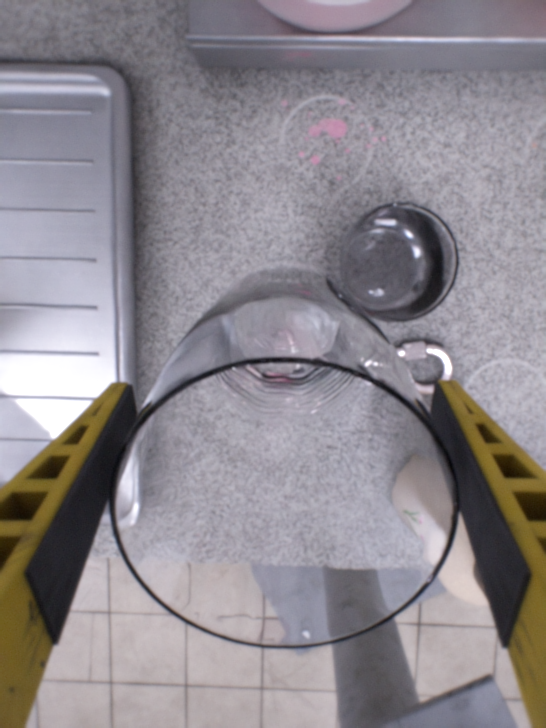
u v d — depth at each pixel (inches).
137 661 58.94
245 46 15.24
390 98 16.75
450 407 4.59
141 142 17.14
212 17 15.10
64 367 17.94
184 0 16.52
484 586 3.69
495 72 16.57
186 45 16.70
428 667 58.08
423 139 16.90
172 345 18.05
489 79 16.60
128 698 59.61
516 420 18.09
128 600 57.94
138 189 17.35
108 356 17.84
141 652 58.77
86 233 17.29
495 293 17.51
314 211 17.30
